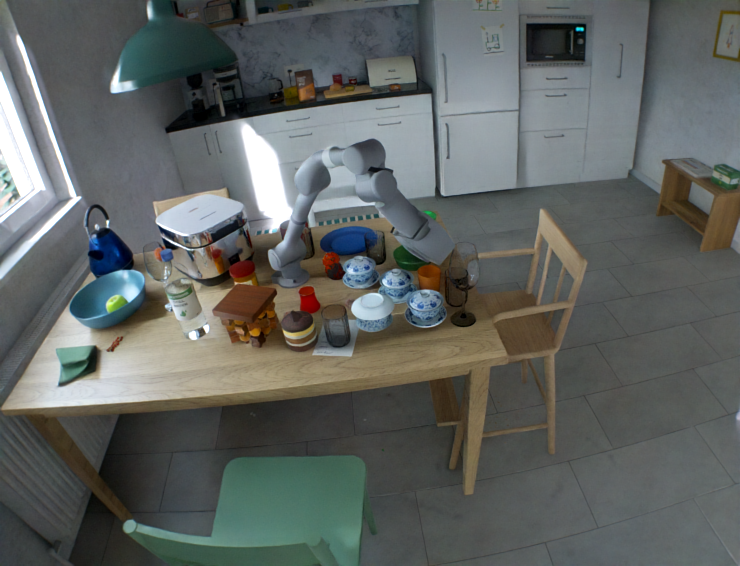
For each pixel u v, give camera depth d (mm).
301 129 3254
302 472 1211
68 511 1324
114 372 1190
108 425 1725
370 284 1413
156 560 1395
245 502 1138
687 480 1431
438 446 1752
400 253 1519
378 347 1191
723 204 2470
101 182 2151
